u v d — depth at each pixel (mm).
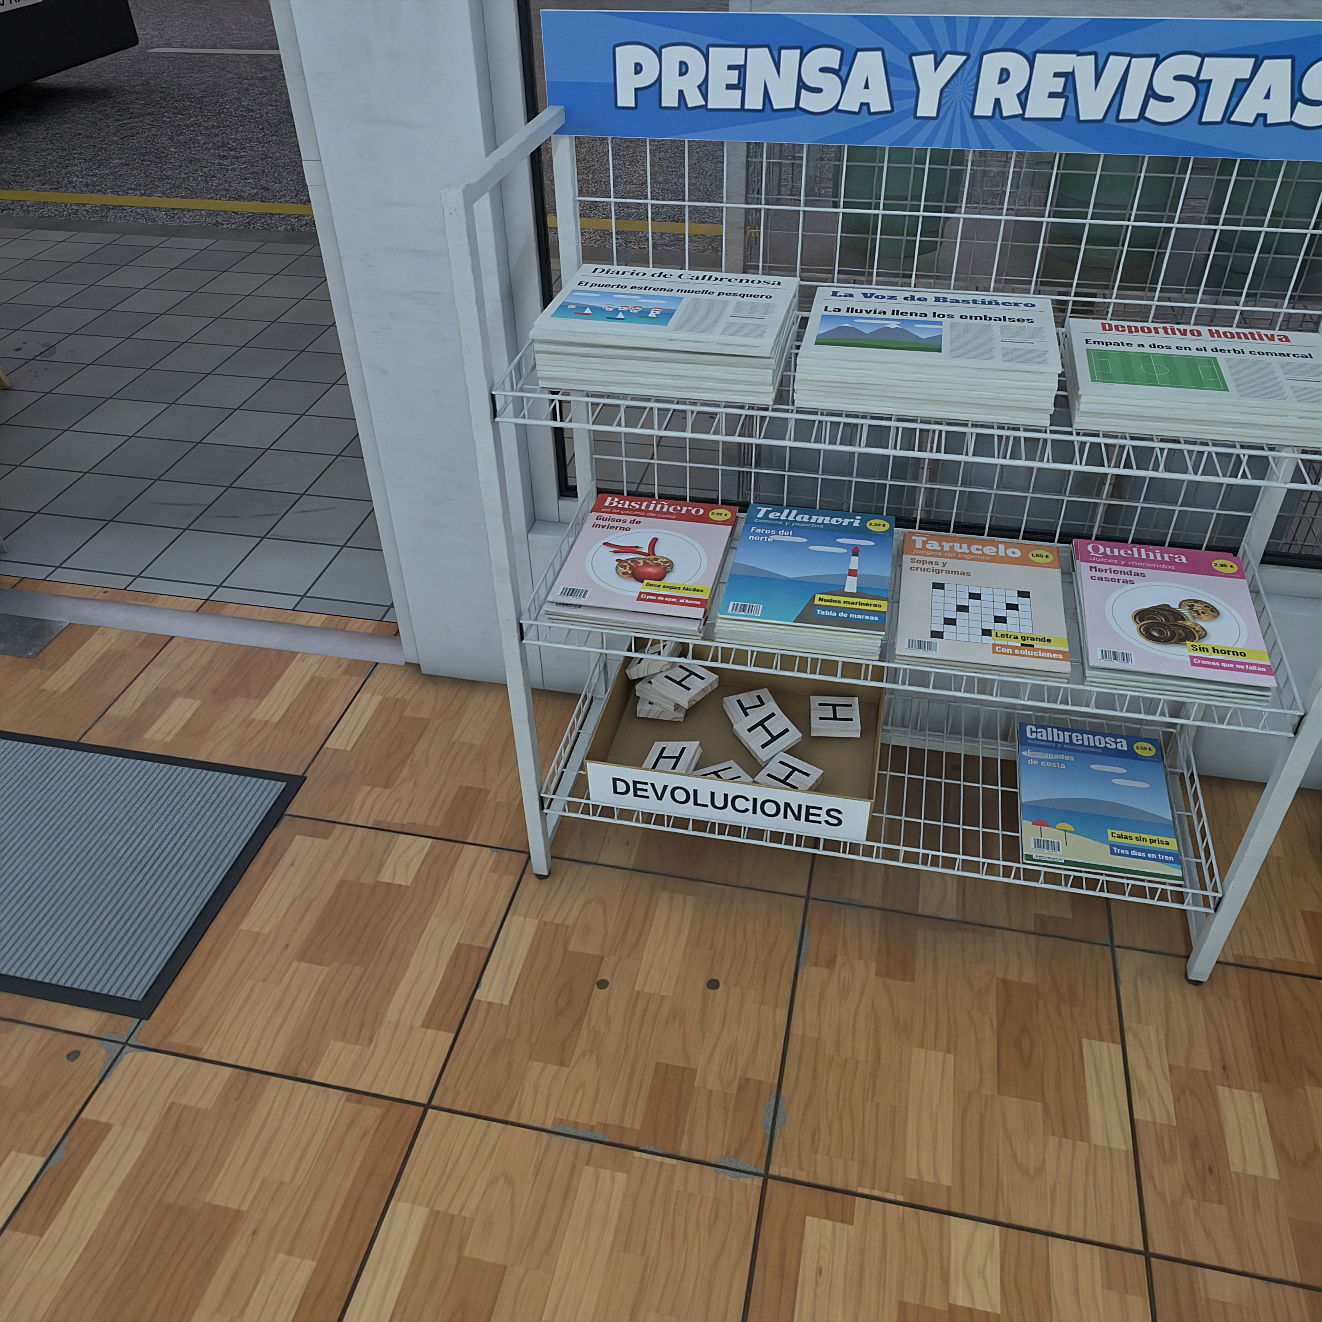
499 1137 1449
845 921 1705
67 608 2386
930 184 1692
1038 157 1933
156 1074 1530
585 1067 1524
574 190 1482
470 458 1859
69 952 1684
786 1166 1411
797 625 1424
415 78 1504
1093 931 1681
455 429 1831
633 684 1893
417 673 2196
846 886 1757
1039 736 1762
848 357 1245
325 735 2061
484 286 1666
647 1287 1303
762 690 1840
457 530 1957
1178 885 1745
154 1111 1488
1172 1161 1405
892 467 1976
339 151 1588
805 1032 1558
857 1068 1514
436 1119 1470
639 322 1290
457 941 1693
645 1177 1404
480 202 1589
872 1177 1397
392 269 1682
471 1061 1535
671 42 1337
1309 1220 1345
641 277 1403
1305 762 1325
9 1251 1351
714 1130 1450
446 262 1656
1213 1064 1507
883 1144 1430
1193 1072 1498
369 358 1784
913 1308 1279
